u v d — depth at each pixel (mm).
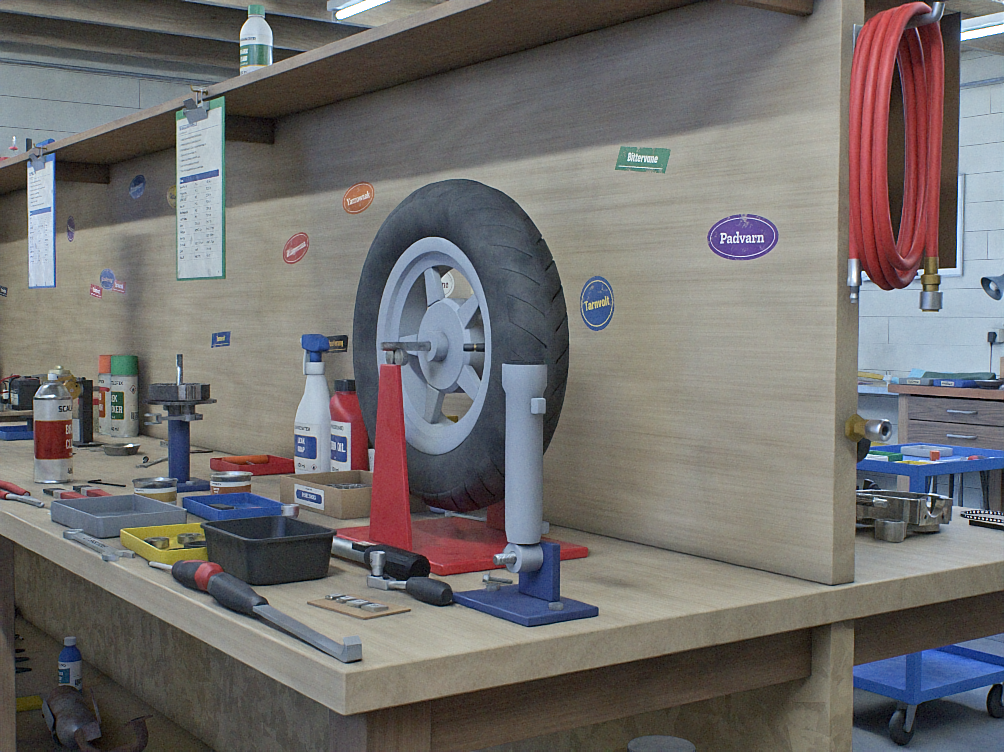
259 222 2728
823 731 1509
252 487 2324
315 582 1501
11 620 2378
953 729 3861
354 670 1134
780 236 1547
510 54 1985
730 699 1631
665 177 1708
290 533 1618
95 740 3042
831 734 1504
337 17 5076
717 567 1603
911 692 3660
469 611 1358
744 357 1599
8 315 4343
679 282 1691
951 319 6793
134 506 2009
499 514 1785
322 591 1452
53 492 2186
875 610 1525
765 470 1575
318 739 2558
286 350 2637
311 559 1504
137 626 3387
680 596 1436
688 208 1674
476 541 1697
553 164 1903
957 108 1650
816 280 1503
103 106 6445
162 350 3199
